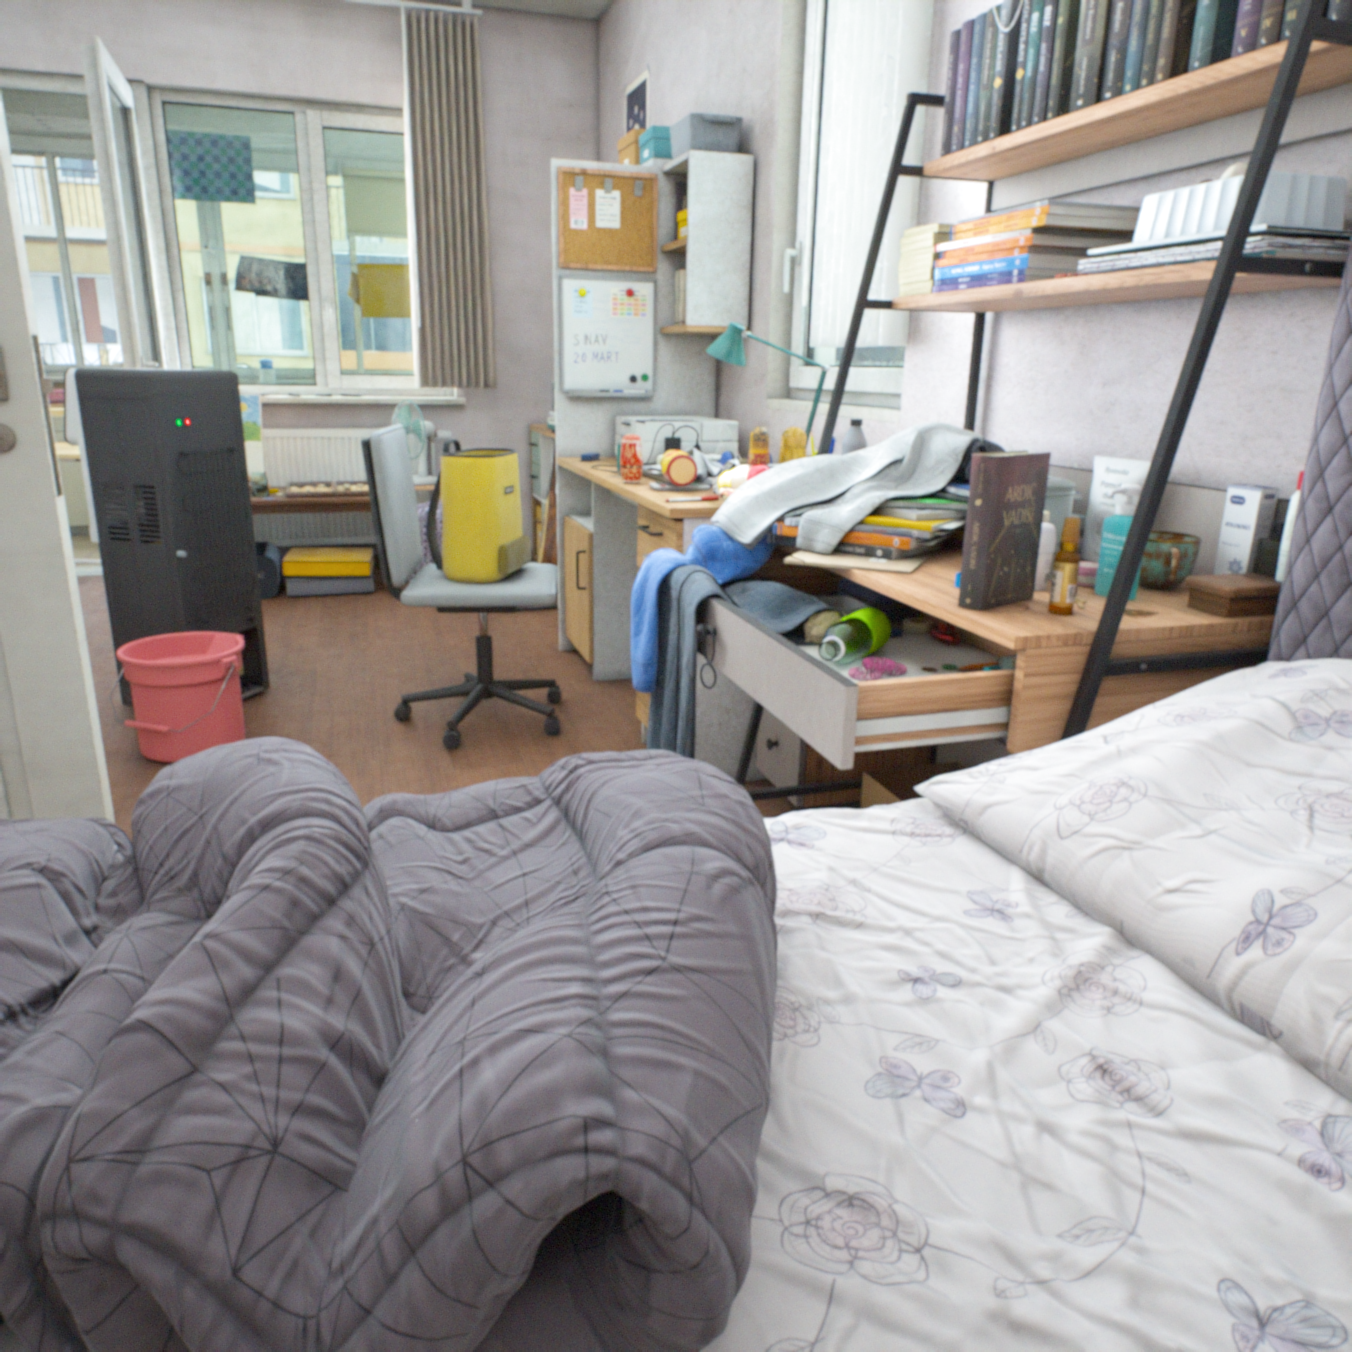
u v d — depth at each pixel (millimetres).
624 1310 484
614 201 3600
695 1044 522
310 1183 481
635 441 2946
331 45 4900
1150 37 1517
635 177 3599
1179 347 1748
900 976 841
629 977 548
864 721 1337
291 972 562
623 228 3635
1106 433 1931
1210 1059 746
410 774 2788
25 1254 463
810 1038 768
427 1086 500
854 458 2092
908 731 1368
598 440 3831
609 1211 530
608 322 3711
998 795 1070
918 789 1172
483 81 5136
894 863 1044
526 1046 480
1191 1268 577
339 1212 486
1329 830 875
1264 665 1232
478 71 4963
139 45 4678
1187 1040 767
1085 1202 613
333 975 578
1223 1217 610
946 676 1373
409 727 3147
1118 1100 709
